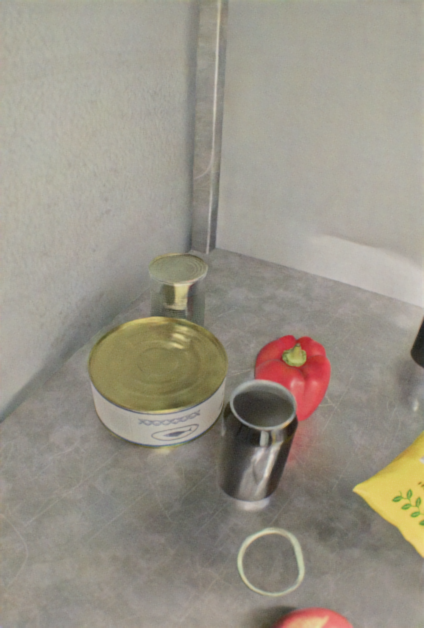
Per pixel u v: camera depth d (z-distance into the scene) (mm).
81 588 318
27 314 506
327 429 484
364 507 395
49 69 395
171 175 726
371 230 712
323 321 657
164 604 313
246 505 403
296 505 402
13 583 311
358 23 521
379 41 523
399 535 362
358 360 585
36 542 352
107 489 411
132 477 426
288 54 604
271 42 603
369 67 556
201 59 610
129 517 387
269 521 387
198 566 347
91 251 590
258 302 693
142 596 318
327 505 400
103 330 621
